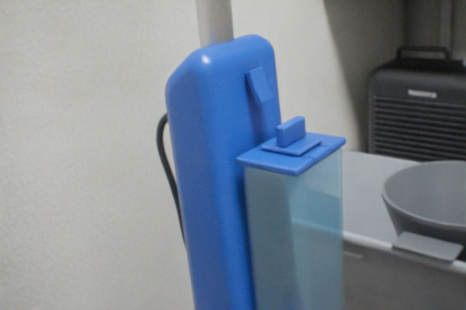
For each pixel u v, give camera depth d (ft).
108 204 2.163
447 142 3.129
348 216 3.140
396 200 2.504
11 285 1.884
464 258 2.131
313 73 3.202
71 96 1.956
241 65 1.361
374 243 2.159
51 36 1.858
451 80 3.027
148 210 2.338
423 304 2.164
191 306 2.660
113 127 2.124
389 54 3.972
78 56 1.953
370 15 3.649
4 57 1.740
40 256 1.957
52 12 1.847
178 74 1.342
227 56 1.332
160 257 2.439
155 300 2.457
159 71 2.265
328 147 1.363
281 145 1.336
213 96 1.311
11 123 1.794
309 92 3.200
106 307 2.237
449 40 3.922
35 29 1.808
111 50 2.060
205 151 1.362
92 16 1.972
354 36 3.521
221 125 1.339
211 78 1.297
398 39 4.054
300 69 3.088
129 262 2.298
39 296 1.979
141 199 2.297
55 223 1.985
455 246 2.048
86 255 2.117
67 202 2.012
